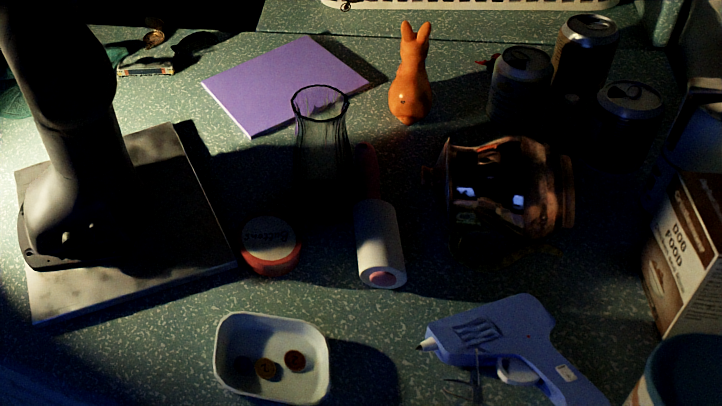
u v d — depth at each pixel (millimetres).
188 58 1179
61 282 842
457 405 605
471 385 587
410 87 871
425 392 623
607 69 802
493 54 925
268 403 659
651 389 458
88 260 847
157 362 731
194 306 774
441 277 710
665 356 469
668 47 897
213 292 781
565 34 807
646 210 691
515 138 694
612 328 617
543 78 765
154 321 773
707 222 527
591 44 782
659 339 596
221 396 679
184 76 1139
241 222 813
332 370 666
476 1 1061
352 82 987
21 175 1034
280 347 699
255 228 800
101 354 759
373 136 902
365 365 660
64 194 829
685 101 609
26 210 884
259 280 775
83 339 782
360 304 714
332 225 806
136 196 855
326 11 1168
